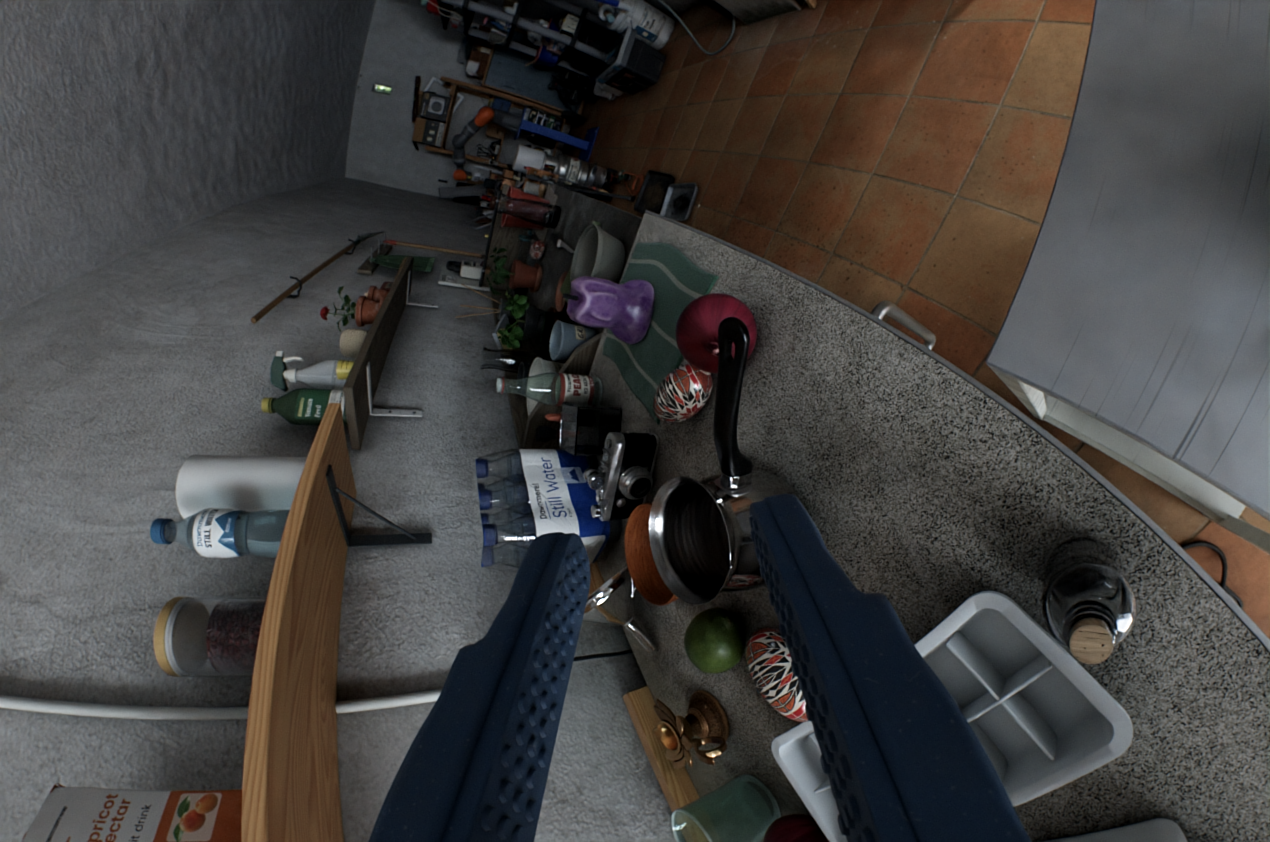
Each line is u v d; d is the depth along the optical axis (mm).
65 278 490
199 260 954
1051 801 99
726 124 1627
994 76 610
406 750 327
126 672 193
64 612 173
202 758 192
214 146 1130
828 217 1172
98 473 318
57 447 280
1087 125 119
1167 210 93
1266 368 59
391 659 411
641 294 493
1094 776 87
